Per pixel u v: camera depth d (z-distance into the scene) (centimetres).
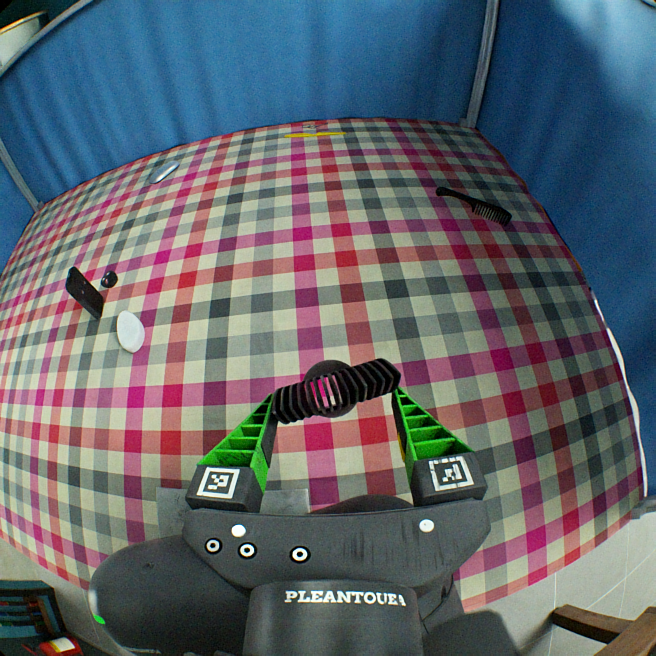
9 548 72.6
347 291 55.1
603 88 29.4
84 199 79.5
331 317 52.7
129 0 30.4
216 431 44.1
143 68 56.7
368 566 8.8
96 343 51.7
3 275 67.0
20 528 30.1
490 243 60.5
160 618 11.5
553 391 44.8
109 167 86.6
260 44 60.9
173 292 56.5
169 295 56.2
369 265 57.7
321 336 51.1
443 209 65.4
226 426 44.5
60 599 67.3
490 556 33.3
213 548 9.5
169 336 51.9
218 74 67.3
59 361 49.9
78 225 72.0
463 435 42.8
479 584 31.2
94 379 48.0
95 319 54.5
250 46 61.0
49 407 44.8
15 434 41.0
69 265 63.5
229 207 67.6
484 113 80.9
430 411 44.8
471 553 9.7
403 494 39.3
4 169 56.3
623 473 35.4
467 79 73.1
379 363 18.3
